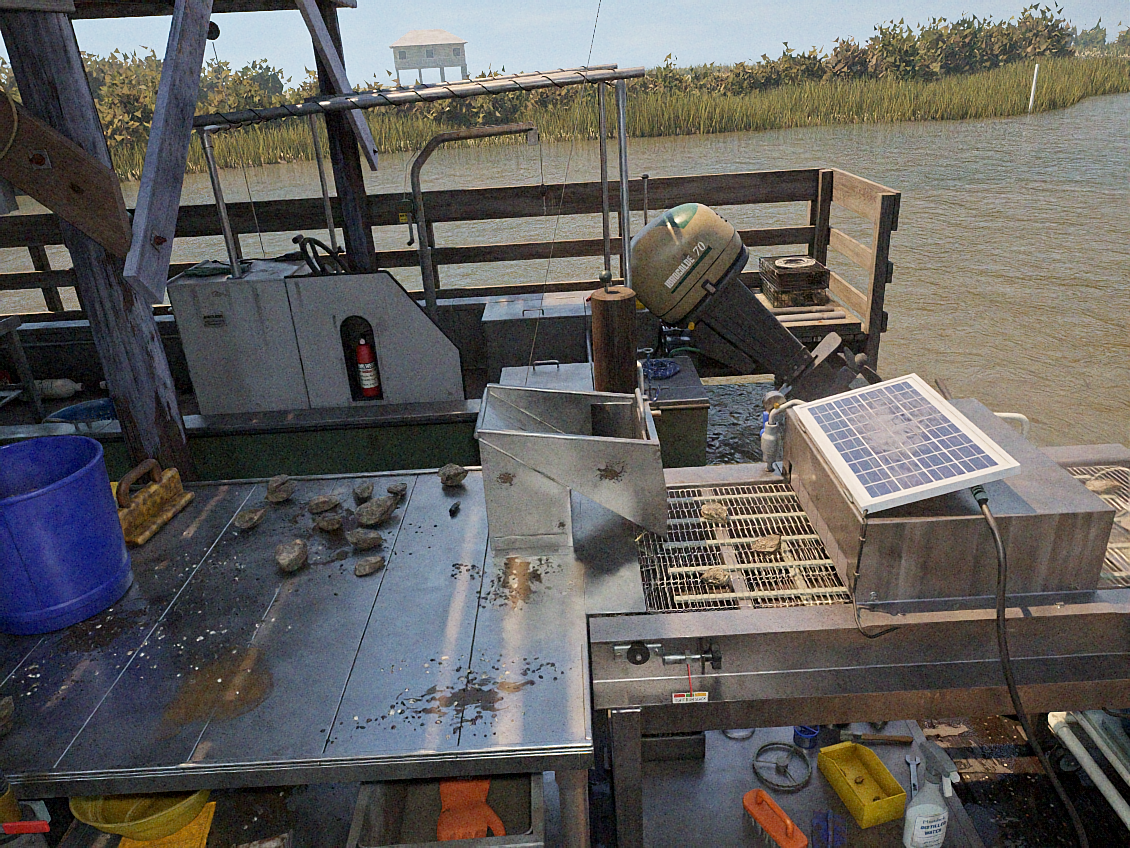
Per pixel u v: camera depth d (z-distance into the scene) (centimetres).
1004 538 137.9
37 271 670.9
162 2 595.3
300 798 182.4
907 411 161.6
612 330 319.8
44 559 143.2
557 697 126.4
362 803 152.9
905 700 152.0
